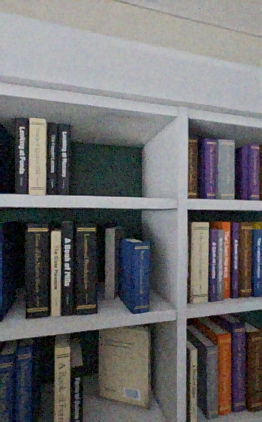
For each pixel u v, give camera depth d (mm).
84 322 455
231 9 841
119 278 572
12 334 421
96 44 405
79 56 413
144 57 432
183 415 509
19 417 449
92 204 458
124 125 560
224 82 492
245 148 605
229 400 574
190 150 544
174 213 521
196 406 548
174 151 522
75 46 401
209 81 485
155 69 450
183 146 506
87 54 413
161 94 476
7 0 680
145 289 488
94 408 587
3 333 417
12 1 683
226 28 872
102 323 465
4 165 497
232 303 546
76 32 396
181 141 504
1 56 393
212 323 639
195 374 547
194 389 546
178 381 505
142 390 588
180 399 506
